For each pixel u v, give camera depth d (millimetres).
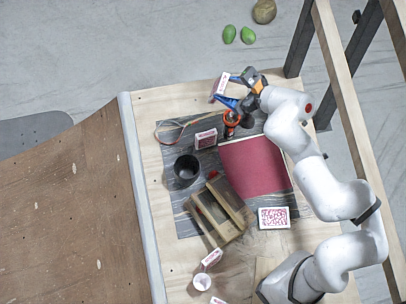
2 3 3368
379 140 3135
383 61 3260
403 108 3184
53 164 2660
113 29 3320
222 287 2228
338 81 1911
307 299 1802
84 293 2466
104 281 2411
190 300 2215
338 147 3125
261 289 1927
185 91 2446
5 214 2743
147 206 2307
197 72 3246
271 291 1851
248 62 3262
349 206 1650
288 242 2273
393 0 1470
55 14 3347
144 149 2378
